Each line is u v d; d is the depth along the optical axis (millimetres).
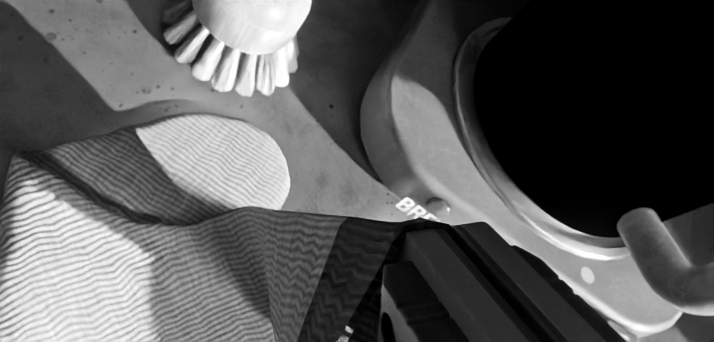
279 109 306
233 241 250
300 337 137
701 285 241
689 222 371
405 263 105
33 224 214
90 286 222
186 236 247
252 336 248
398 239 107
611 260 323
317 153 305
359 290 111
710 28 224
